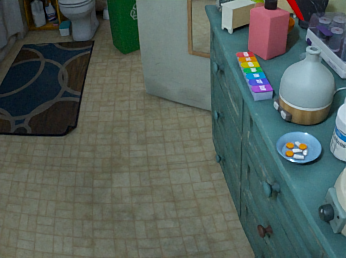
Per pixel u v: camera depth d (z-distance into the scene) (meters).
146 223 1.009
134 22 2.270
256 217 0.779
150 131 1.569
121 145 1.414
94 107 1.640
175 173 1.326
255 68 0.764
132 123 1.596
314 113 0.600
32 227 0.742
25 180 0.956
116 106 1.701
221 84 1.079
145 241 0.919
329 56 0.846
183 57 1.705
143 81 2.001
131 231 0.945
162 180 1.265
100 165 1.242
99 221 0.935
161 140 1.522
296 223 0.502
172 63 1.736
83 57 2.112
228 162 1.109
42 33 2.345
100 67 2.054
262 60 0.855
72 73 1.889
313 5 1.042
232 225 1.097
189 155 1.460
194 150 1.500
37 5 2.317
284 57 0.883
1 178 0.885
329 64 0.848
